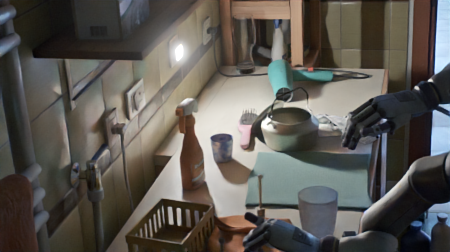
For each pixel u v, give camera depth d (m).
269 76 2.561
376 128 1.558
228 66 2.836
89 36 1.486
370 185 1.915
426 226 3.466
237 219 1.763
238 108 2.445
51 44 1.489
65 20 1.602
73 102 1.641
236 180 1.983
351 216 1.781
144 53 1.425
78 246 1.707
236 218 1.767
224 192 1.927
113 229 1.902
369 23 3.210
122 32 1.474
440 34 6.140
